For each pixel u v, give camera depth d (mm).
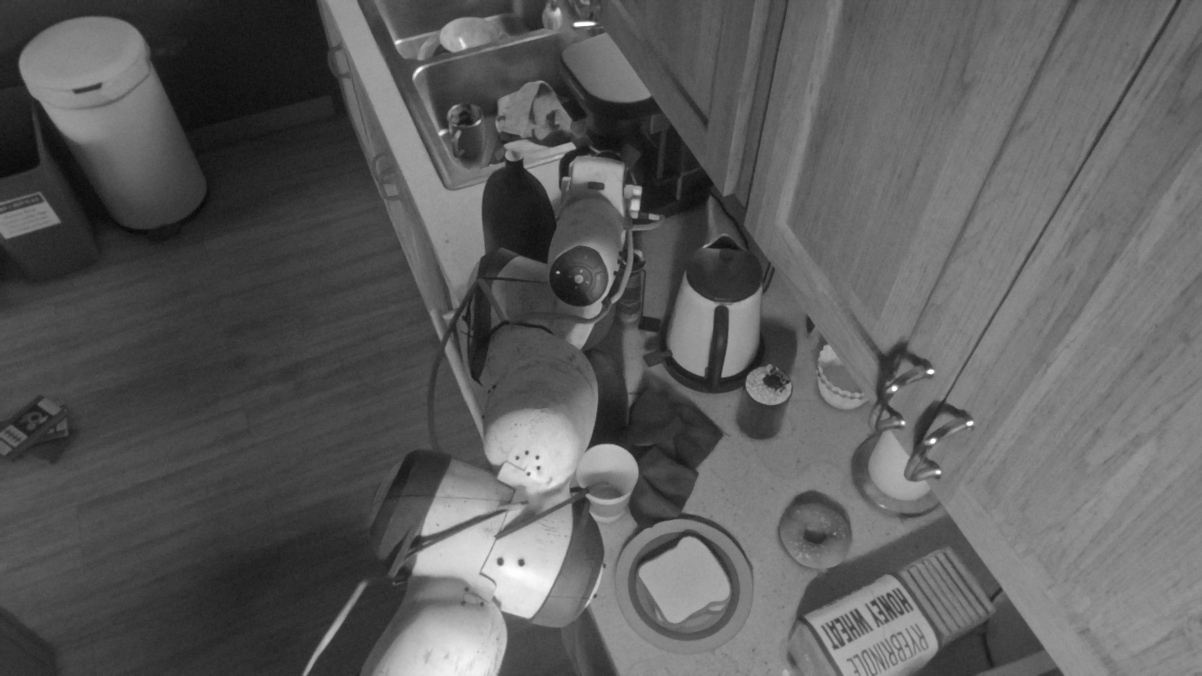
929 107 753
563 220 1153
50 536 2370
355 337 2742
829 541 1362
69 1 2680
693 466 1464
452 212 1798
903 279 869
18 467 2486
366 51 2091
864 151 858
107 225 3003
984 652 1302
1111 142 597
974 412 827
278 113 3224
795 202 1024
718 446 1494
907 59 759
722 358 1393
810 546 1358
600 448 1373
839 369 1561
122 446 2524
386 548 799
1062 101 623
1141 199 589
